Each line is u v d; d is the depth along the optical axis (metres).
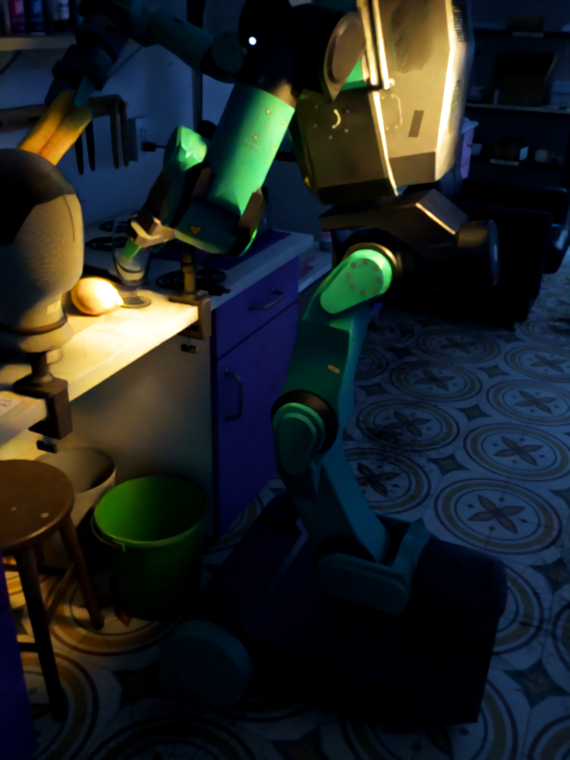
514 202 3.702
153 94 2.209
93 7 1.397
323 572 1.552
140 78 2.137
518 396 2.919
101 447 2.015
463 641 1.516
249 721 1.559
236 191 1.011
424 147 1.121
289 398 1.443
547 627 1.822
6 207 0.967
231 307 1.737
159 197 1.321
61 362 1.265
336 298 1.292
